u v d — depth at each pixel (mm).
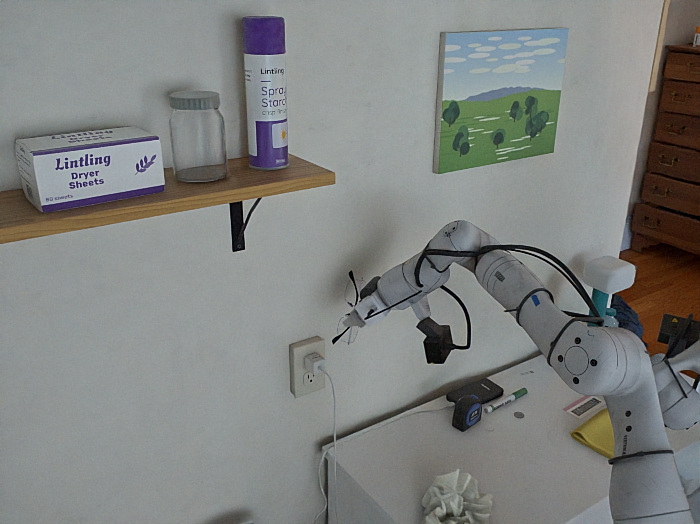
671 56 4156
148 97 1033
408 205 1412
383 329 1490
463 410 1493
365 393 1524
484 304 1663
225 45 1075
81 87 974
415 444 1466
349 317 1232
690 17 4286
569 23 1509
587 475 1381
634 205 4627
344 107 1242
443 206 1471
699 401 1020
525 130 1513
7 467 1098
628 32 1636
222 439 1333
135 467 1239
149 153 931
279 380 1367
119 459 1214
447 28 1318
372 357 1499
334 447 1353
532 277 999
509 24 1407
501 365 1788
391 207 1387
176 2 1011
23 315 1033
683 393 1019
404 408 1619
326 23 1165
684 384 1034
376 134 1304
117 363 1150
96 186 899
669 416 1027
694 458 1556
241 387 1318
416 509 1287
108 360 1138
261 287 1268
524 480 1365
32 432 1103
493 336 1727
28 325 1043
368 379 1515
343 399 1490
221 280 1213
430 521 1239
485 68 1384
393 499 1311
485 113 1425
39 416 1101
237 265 1222
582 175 1718
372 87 1263
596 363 847
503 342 1760
